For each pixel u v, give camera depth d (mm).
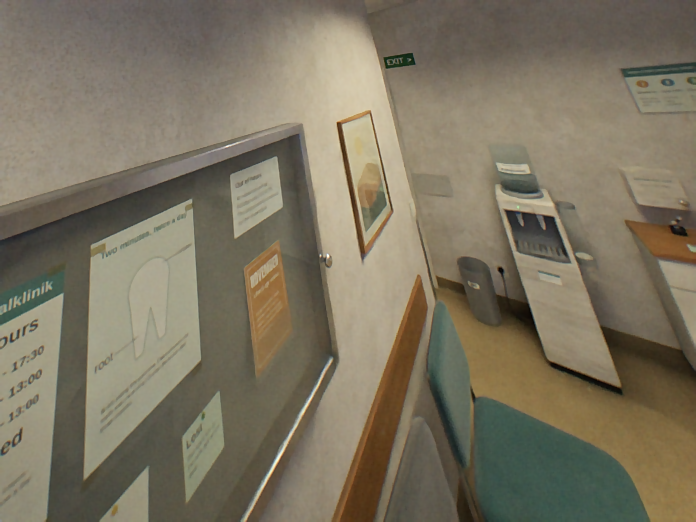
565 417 1440
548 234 1825
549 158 2044
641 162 1771
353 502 718
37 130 453
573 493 893
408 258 1427
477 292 2061
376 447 840
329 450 724
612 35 1912
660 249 1491
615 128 1857
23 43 470
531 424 1069
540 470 952
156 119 610
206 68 755
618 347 1745
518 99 2195
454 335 1231
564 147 2001
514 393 1571
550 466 958
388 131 1710
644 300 1704
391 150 1660
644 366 1626
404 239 1453
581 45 2004
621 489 885
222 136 735
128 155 547
